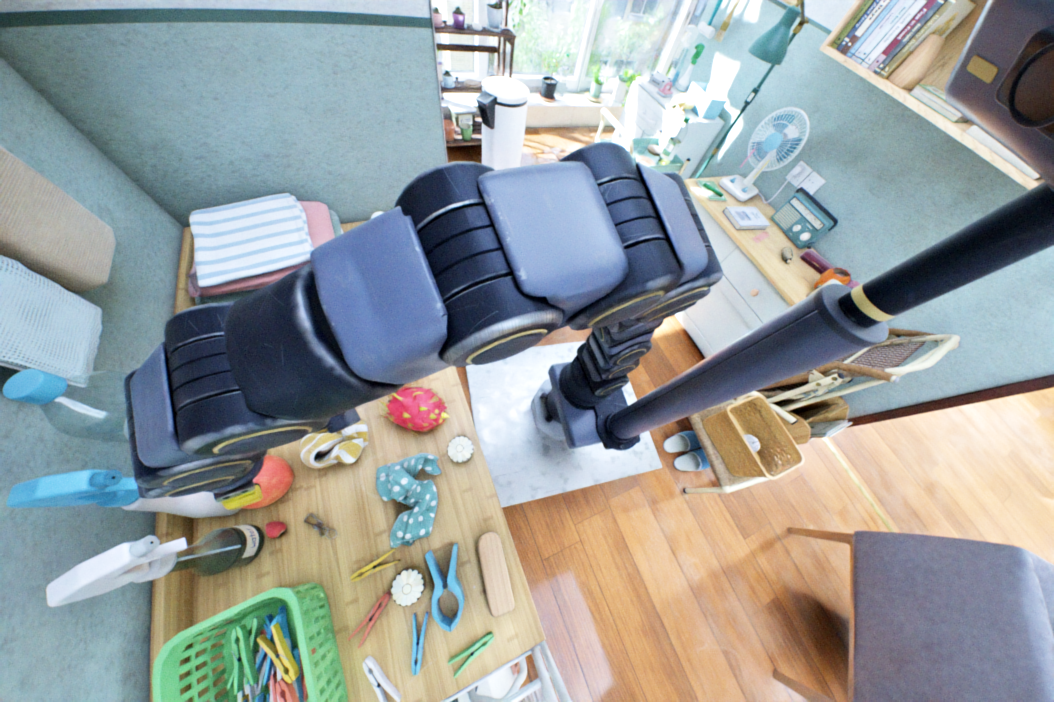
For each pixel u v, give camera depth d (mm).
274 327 81
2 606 233
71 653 266
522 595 451
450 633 417
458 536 472
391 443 517
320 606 402
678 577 1225
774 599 1244
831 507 1477
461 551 464
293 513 449
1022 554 738
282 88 477
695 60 1545
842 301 181
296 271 87
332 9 422
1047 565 728
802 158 1332
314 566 425
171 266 539
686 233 111
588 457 677
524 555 1172
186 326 93
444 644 410
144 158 481
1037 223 111
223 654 357
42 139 367
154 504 320
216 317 96
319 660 341
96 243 357
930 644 795
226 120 483
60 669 255
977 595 766
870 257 1223
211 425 88
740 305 1419
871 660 889
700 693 1062
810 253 1301
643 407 395
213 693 327
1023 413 2066
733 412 1276
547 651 434
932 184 1011
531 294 80
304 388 88
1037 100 80
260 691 350
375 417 532
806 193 1281
